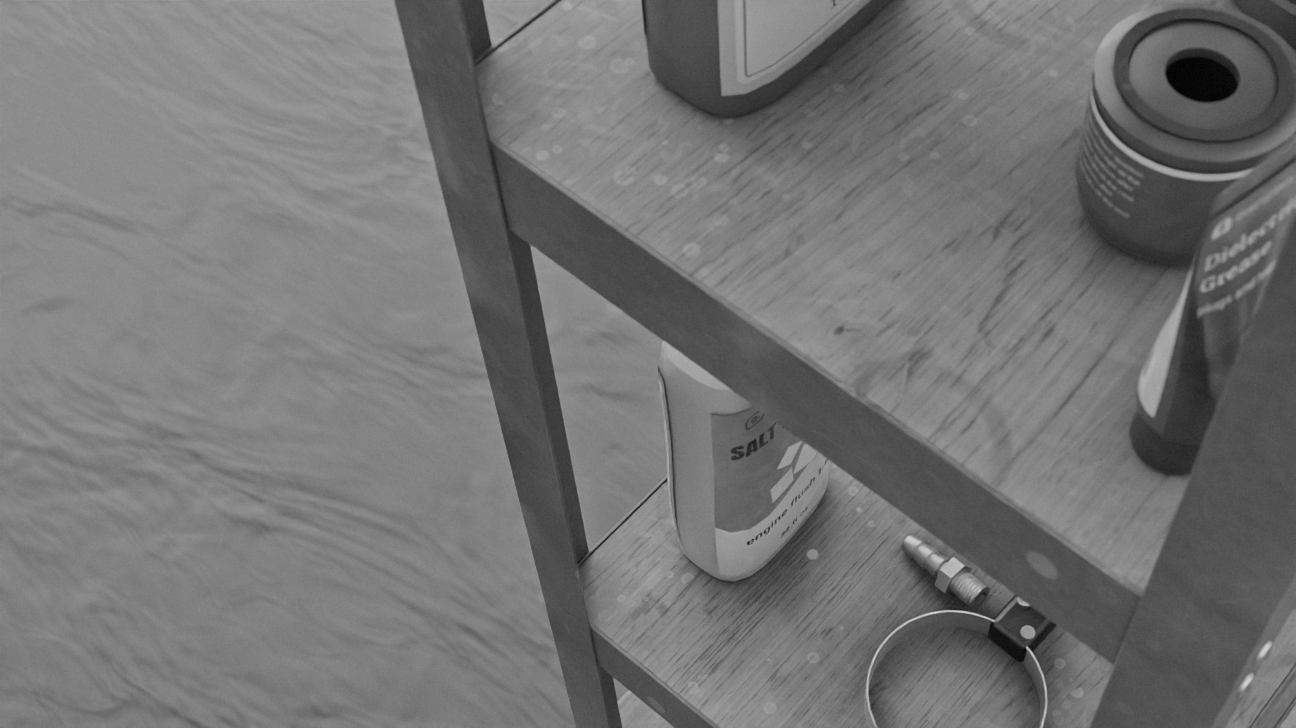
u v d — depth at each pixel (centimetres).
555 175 60.8
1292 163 44.4
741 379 60.7
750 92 61.2
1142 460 54.5
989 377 56.4
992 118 62.7
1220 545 46.7
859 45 64.6
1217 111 54.2
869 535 98.8
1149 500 53.9
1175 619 51.0
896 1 66.0
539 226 63.6
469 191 65.3
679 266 58.7
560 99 62.8
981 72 64.0
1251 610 47.8
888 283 58.4
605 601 96.2
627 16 65.3
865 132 62.2
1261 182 43.9
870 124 62.4
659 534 98.6
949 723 92.5
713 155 61.5
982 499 54.5
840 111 62.8
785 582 97.0
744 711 92.7
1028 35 65.1
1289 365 39.7
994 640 94.5
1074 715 92.9
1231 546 46.4
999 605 96.4
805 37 61.3
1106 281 58.6
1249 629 48.6
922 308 57.9
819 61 63.3
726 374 61.2
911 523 99.3
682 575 97.2
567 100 62.8
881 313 57.7
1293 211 46.8
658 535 98.5
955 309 57.9
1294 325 38.7
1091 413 55.6
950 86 63.5
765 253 59.1
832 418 57.9
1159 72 55.1
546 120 62.3
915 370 56.5
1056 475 54.3
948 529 57.6
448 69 59.4
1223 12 56.5
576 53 64.1
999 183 61.0
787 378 58.2
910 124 62.5
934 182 61.0
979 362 56.7
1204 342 48.1
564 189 60.4
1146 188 55.2
